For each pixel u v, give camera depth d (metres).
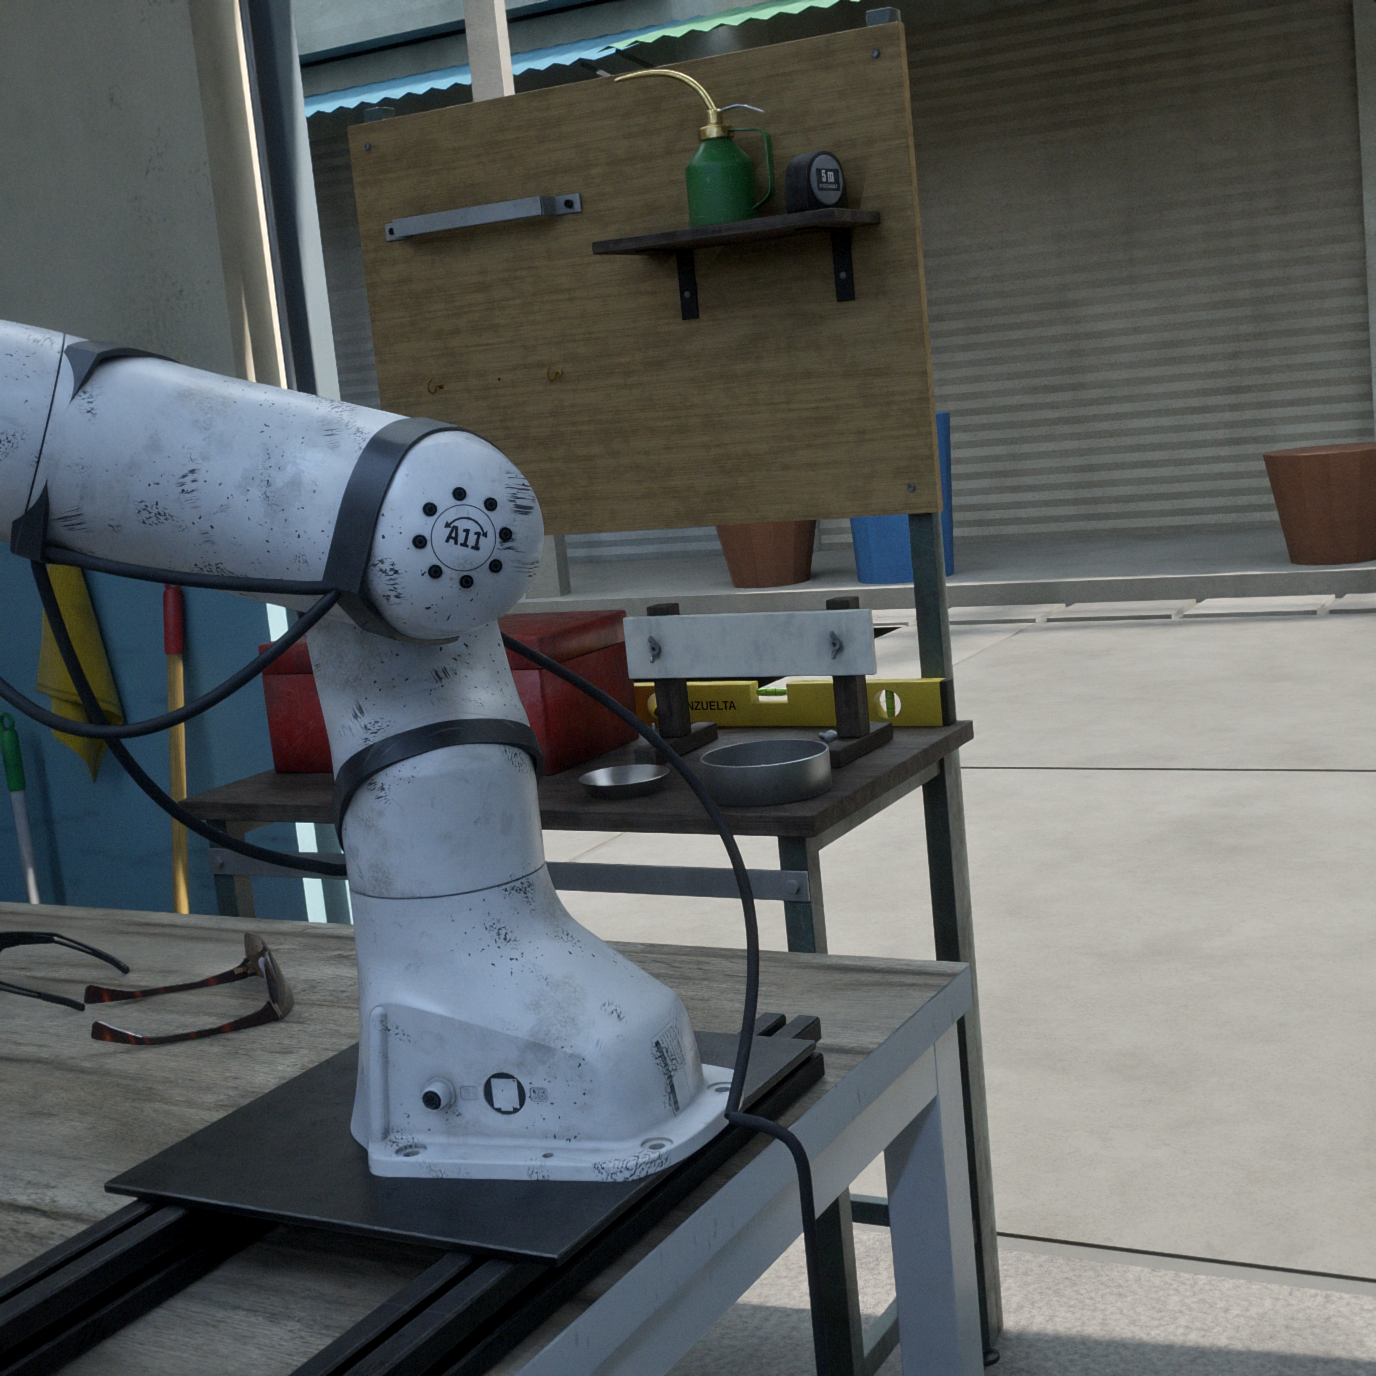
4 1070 1.378
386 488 0.915
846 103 2.116
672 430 2.292
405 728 1.011
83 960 1.652
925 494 2.156
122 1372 0.913
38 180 2.764
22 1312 0.900
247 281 2.678
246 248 2.677
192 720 2.811
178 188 2.645
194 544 0.950
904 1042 1.292
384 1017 1.014
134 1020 1.467
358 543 0.916
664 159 2.233
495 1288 0.884
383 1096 1.021
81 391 0.923
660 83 2.217
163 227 2.670
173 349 2.701
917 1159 1.390
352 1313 0.951
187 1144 1.074
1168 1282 2.424
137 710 2.860
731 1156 1.094
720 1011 1.353
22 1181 1.165
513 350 2.377
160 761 2.857
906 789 2.068
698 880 1.885
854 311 2.156
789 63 2.139
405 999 1.012
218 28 2.632
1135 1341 2.289
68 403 0.918
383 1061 1.017
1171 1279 2.431
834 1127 1.190
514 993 1.002
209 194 2.621
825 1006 1.341
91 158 2.709
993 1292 2.277
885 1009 1.323
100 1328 0.943
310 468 0.937
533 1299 0.913
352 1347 0.832
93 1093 1.311
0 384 0.907
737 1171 1.077
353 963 1.563
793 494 2.233
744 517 2.268
